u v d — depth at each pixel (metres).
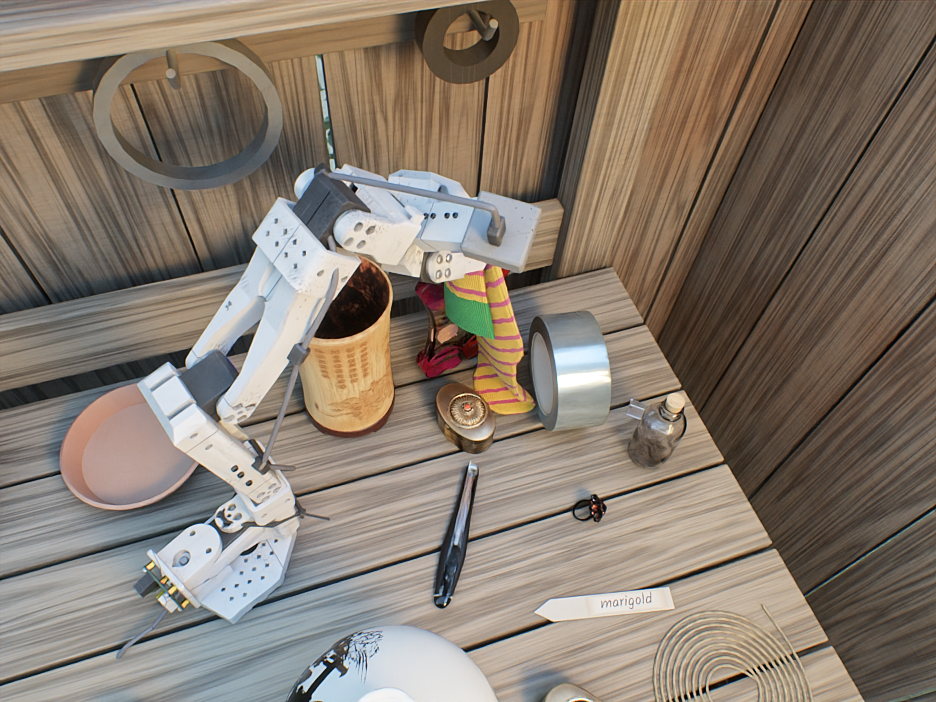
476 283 0.556
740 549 0.654
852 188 0.733
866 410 0.789
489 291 0.553
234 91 0.610
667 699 0.582
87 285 0.727
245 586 0.605
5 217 0.636
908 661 0.816
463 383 0.744
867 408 0.787
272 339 0.419
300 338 0.432
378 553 0.641
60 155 0.605
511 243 0.398
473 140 0.734
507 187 0.805
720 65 0.759
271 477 0.523
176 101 0.601
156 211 0.681
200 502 0.662
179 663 0.584
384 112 0.673
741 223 0.919
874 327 0.748
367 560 0.637
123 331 0.705
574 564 0.641
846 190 0.741
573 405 0.643
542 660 0.595
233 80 0.601
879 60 0.667
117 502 0.655
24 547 0.633
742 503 0.679
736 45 0.744
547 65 0.689
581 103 0.671
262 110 0.632
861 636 0.885
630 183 0.741
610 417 0.727
